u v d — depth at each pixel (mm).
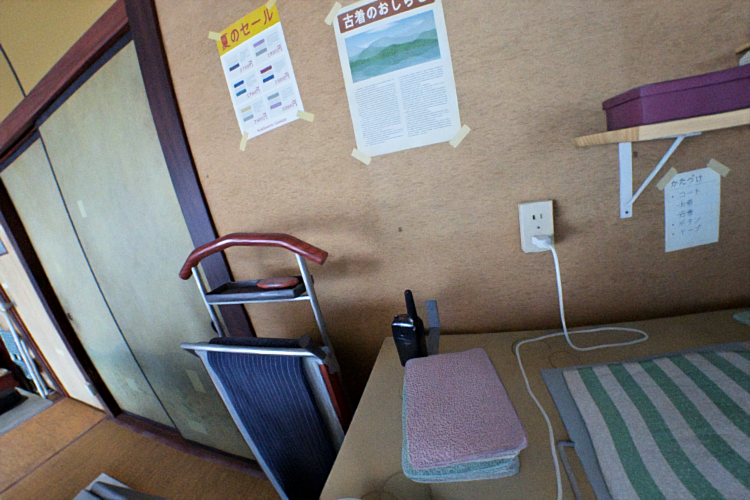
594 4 352
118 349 1224
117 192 798
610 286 472
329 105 518
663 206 407
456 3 407
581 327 475
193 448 1209
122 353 1222
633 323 441
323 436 494
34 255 1244
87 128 759
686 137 367
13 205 1176
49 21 677
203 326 861
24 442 1356
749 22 303
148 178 734
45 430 1428
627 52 359
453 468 270
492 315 556
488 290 543
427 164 502
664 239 421
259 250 675
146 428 1374
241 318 757
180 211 732
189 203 682
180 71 586
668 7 323
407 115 484
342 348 697
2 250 1356
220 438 1103
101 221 875
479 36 414
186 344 536
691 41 327
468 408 309
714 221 384
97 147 769
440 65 443
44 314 1381
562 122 419
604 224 446
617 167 414
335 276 634
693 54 331
